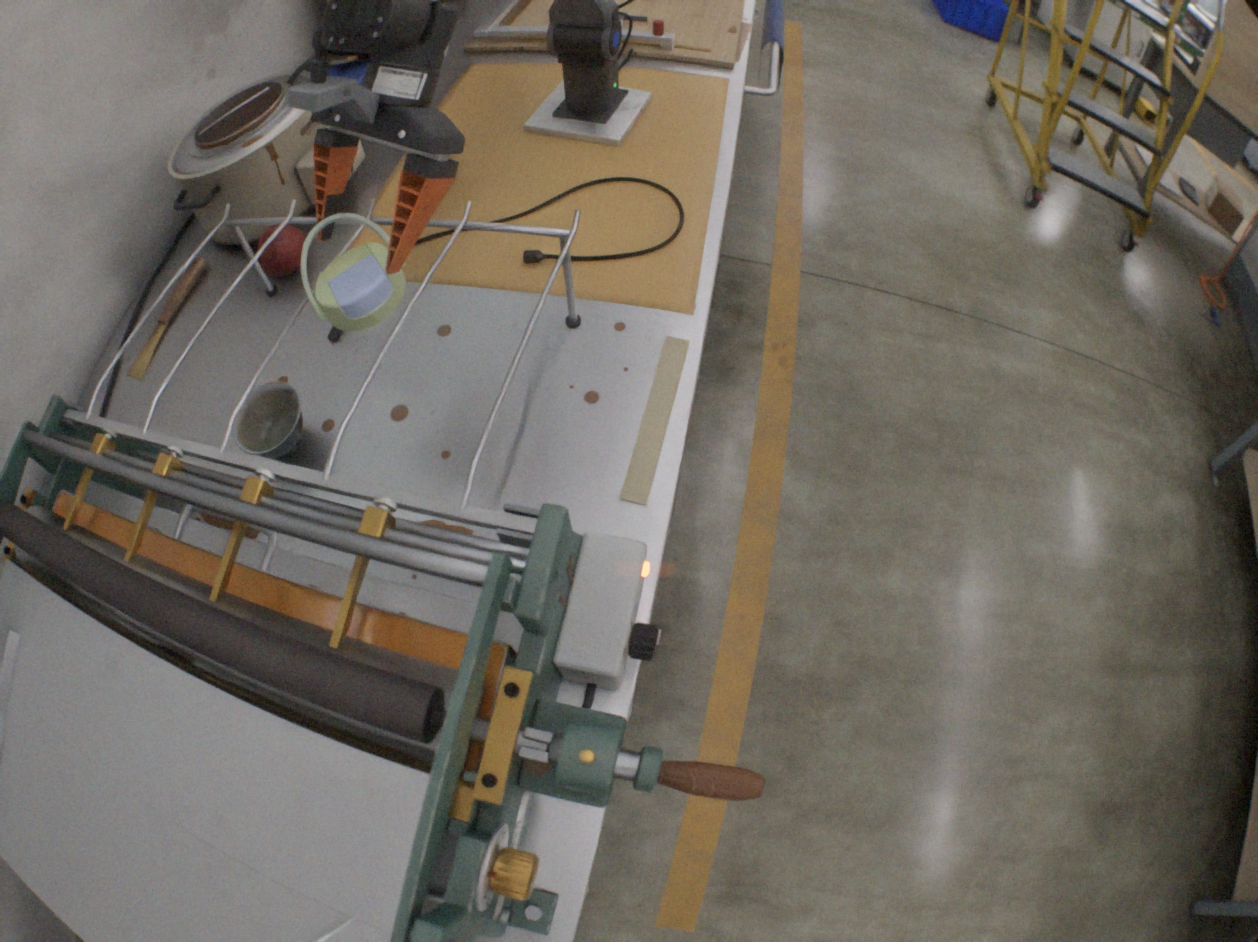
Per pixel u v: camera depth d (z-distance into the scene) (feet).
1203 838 3.117
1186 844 3.150
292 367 2.153
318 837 0.999
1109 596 4.307
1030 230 6.089
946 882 3.504
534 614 1.173
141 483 1.205
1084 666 4.085
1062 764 3.769
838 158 6.459
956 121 6.998
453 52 3.071
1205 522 4.500
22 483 1.867
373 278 1.519
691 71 2.871
